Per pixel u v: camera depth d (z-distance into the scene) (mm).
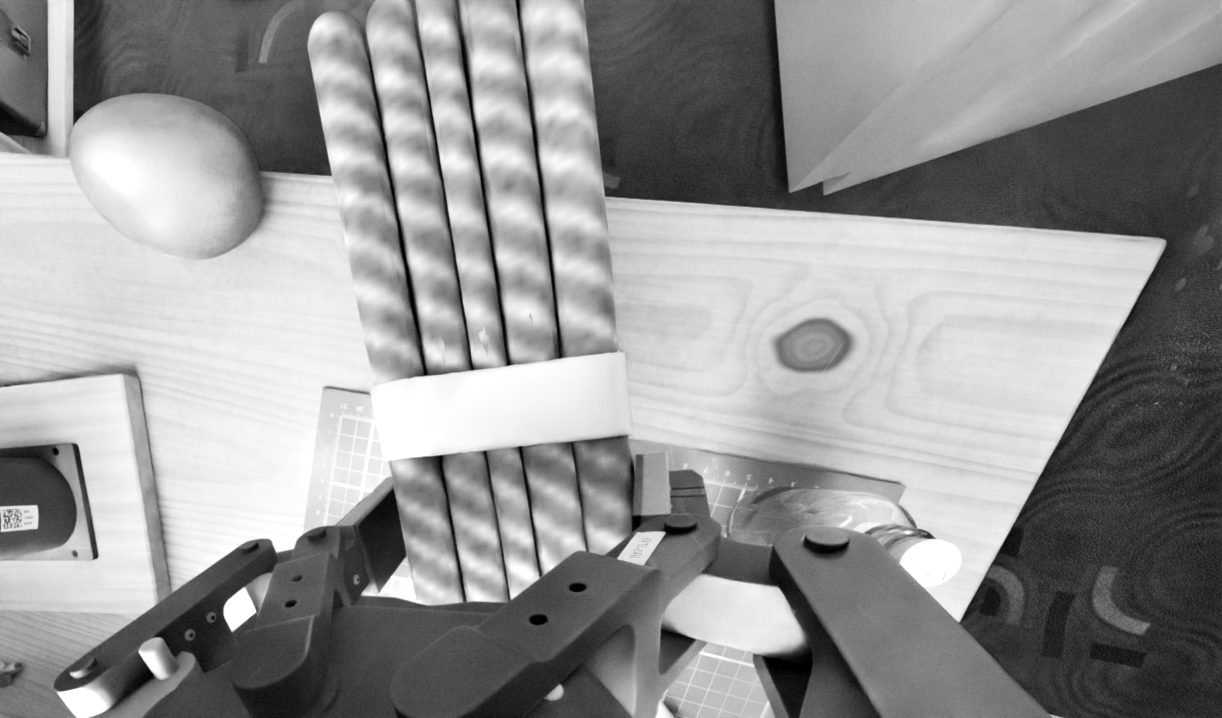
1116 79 616
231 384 304
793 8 652
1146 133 670
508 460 120
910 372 220
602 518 120
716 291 231
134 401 314
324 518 305
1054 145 694
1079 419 751
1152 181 678
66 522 323
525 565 124
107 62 1002
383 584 137
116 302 311
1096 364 204
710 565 81
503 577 129
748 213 222
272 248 279
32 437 330
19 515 289
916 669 50
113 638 103
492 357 117
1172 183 674
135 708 92
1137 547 767
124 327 314
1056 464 769
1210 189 666
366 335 120
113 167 209
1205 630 769
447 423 119
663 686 83
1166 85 656
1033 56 529
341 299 276
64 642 389
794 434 236
